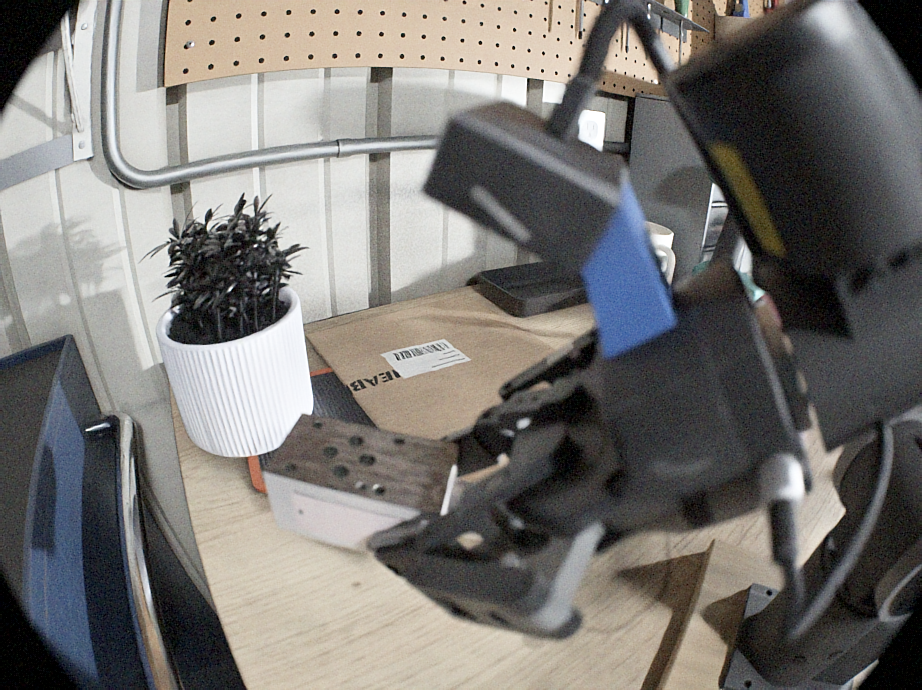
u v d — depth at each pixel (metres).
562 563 0.115
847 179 0.060
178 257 0.308
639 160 0.681
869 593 0.114
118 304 0.389
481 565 0.125
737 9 0.665
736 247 0.535
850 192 0.061
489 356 0.482
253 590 0.234
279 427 0.334
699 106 0.078
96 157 0.312
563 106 0.102
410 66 0.441
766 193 0.078
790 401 0.099
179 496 0.521
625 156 0.747
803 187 0.069
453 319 0.551
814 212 0.070
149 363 0.437
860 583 0.120
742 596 0.221
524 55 0.509
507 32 0.480
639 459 0.109
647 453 0.108
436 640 0.221
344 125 0.458
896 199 0.056
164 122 0.353
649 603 0.240
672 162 0.631
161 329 0.296
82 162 0.304
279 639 0.208
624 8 0.084
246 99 0.383
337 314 0.560
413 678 0.198
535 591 0.104
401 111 0.487
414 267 0.595
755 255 0.133
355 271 0.549
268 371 0.310
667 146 0.628
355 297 0.564
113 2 0.229
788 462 0.087
